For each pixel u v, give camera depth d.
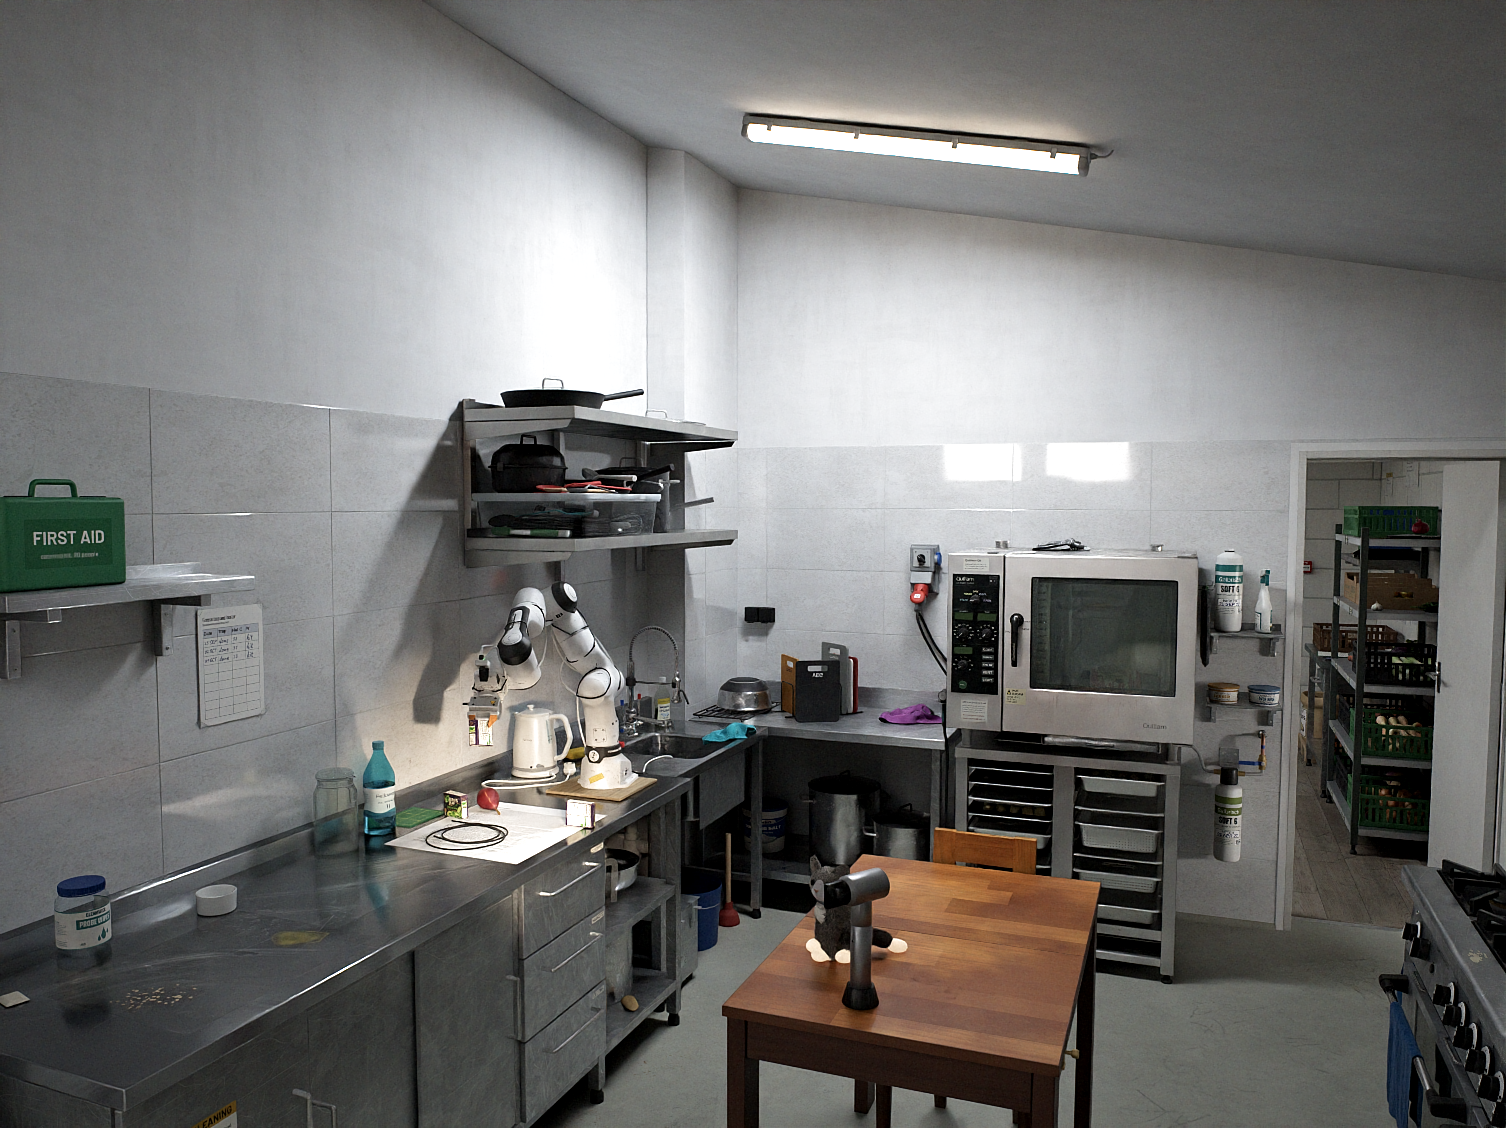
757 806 4.849
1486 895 2.663
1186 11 2.507
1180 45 2.704
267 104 2.925
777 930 4.747
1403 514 6.489
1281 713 4.692
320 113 3.106
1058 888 3.064
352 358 3.255
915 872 3.199
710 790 4.334
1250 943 4.590
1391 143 3.071
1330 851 5.804
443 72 3.613
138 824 2.606
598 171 4.576
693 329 5.035
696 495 5.098
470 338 3.790
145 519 2.608
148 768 2.629
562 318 4.343
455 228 3.696
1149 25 2.624
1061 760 4.306
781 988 2.431
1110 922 4.295
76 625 2.447
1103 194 4.248
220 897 2.542
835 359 5.346
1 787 2.293
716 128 4.404
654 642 5.074
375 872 2.854
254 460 2.914
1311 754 7.687
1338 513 8.250
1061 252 4.934
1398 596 5.986
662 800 3.641
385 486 3.398
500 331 3.954
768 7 2.996
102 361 2.496
